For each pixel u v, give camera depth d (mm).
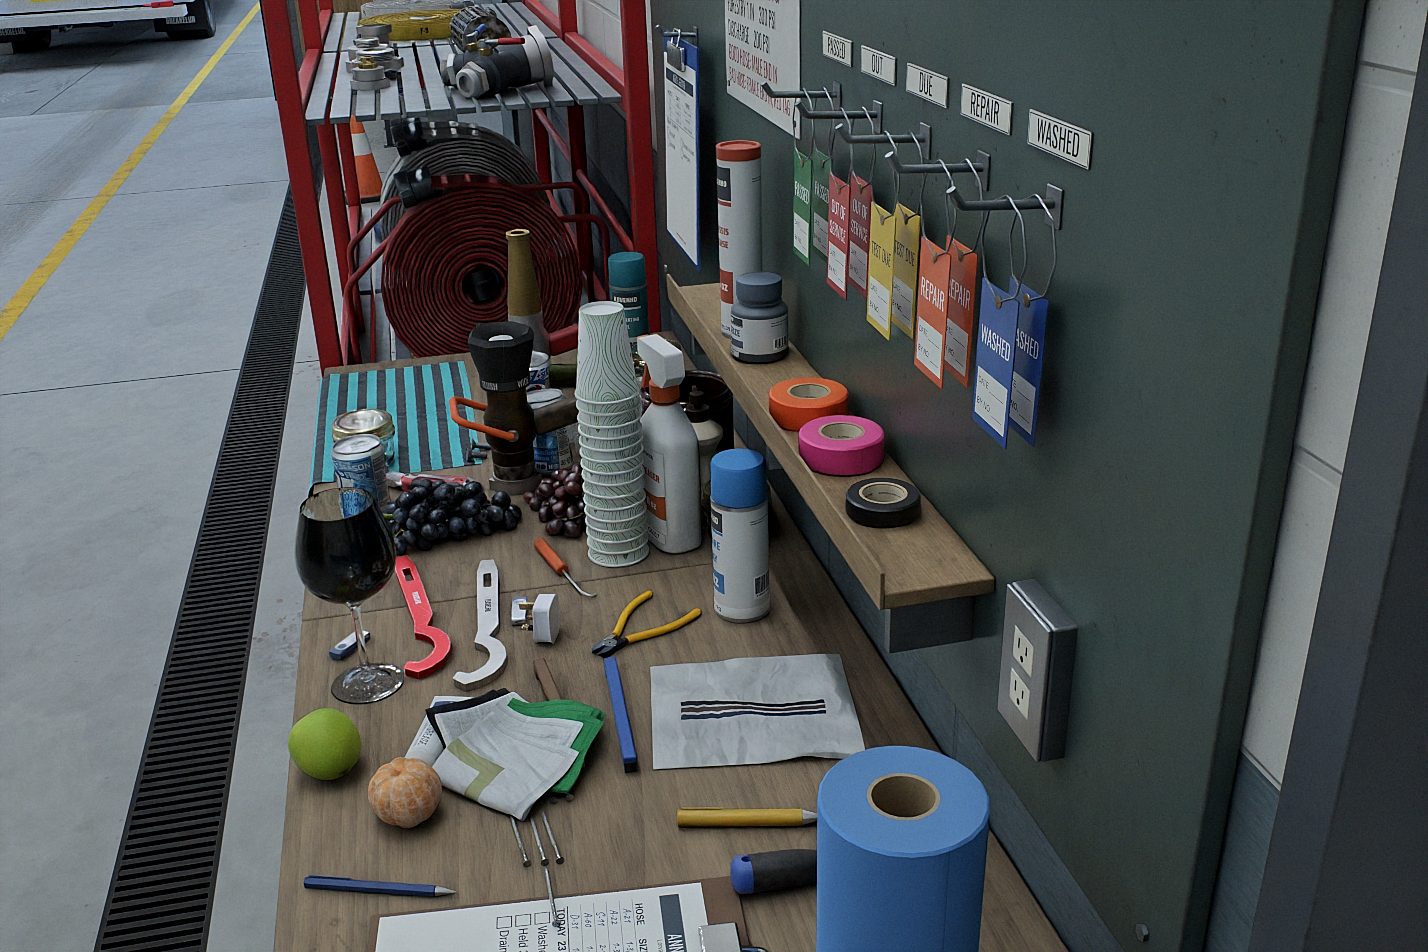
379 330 3055
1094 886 980
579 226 3363
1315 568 713
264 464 4187
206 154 8751
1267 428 705
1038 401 936
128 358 5134
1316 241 663
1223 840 838
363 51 2631
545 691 1407
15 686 3080
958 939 852
